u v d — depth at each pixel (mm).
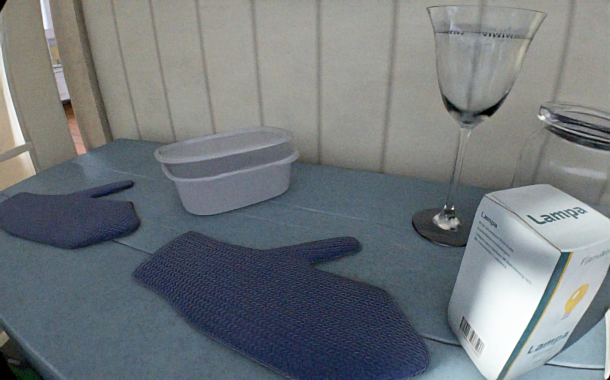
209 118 580
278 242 318
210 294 245
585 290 149
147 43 558
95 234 317
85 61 616
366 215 361
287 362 194
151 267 273
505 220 159
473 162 438
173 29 525
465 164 444
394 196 400
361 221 350
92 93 648
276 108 519
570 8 313
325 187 426
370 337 206
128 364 195
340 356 194
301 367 191
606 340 189
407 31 397
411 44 402
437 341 212
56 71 2760
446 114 424
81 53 609
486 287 177
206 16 491
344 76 454
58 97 624
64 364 189
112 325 224
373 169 502
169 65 561
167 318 232
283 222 351
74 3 562
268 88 508
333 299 239
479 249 181
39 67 570
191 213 371
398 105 444
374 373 184
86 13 582
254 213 369
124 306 241
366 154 495
